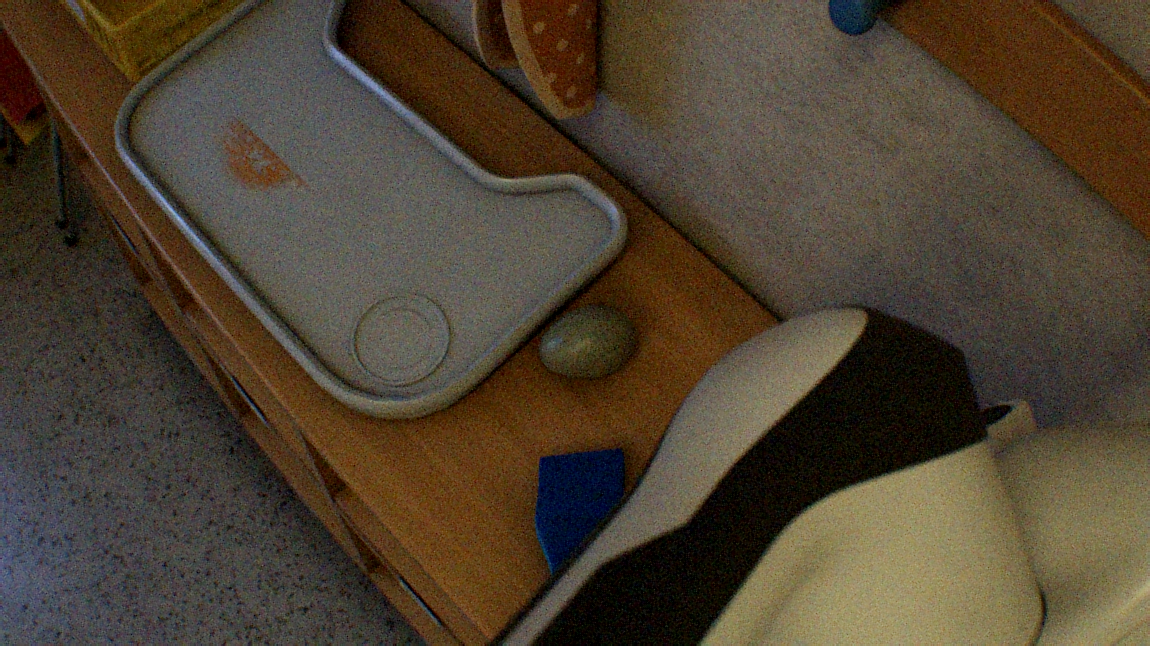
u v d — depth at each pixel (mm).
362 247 843
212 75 937
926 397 240
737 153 780
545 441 787
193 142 901
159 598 1464
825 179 716
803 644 249
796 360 257
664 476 250
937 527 239
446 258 836
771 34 665
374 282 828
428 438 783
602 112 896
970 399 255
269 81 929
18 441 1580
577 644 195
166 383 1659
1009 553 251
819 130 689
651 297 860
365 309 815
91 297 1738
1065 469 291
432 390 772
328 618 1473
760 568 212
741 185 802
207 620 1454
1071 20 458
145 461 1583
